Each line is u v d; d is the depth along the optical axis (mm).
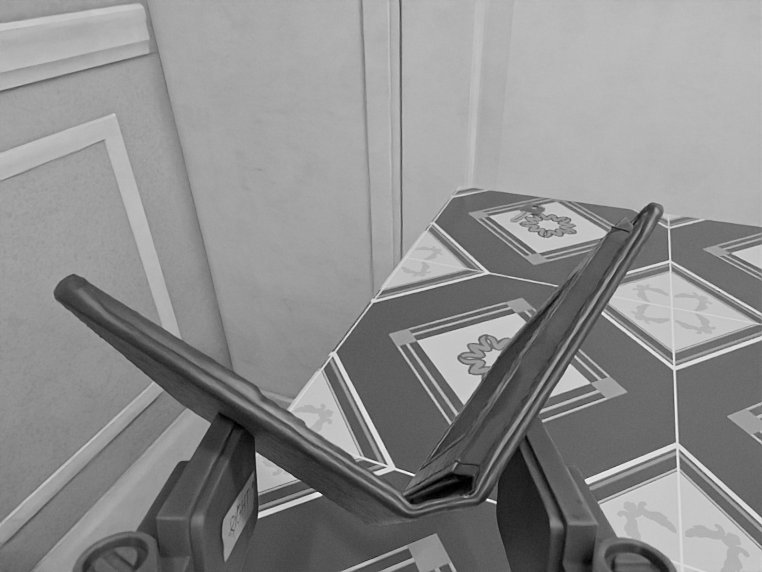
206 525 93
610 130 686
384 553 259
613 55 642
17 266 728
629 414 329
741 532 264
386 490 93
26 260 738
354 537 266
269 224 983
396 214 869
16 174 701
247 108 871
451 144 775
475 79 718
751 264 471
